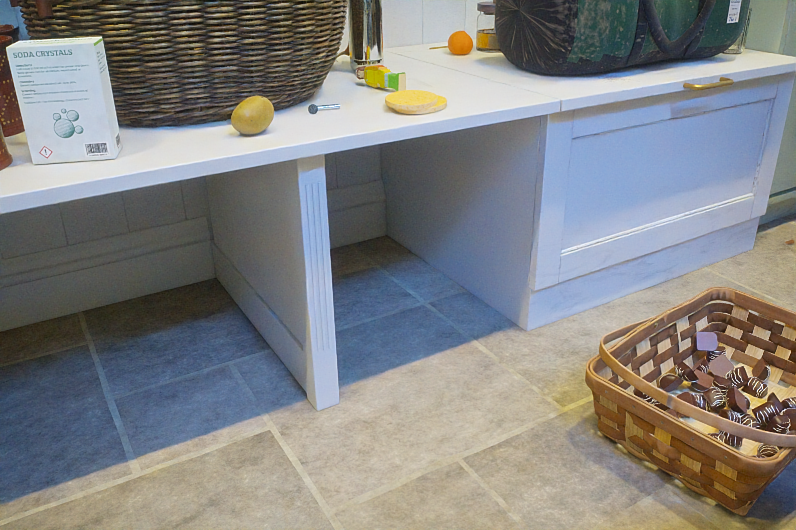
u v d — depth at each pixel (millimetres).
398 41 1706
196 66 1005
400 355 1357
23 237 1426
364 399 1233
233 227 1448
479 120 1112
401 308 1523
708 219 1596
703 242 1641
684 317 1275
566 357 1343
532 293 1393
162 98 1013
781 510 982
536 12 1301
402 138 1050
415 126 1054
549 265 1371
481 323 1461
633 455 1093
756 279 1621
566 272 1405
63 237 1468
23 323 1470
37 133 880
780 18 1568
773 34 1591
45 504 1011
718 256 1697
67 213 1455
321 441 1134
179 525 975
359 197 1798
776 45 1591
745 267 1678
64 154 897
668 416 978
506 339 1404
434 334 1425
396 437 1141
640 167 1418
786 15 1559
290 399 1235
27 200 812
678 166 1481
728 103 1478
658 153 1431
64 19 950
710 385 1218
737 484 928
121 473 1070
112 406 1222
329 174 1744
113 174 859
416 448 1116
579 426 1159
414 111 1099
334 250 1795
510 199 1375
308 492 1032
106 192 856
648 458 1058
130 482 1052
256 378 1294
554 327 1443
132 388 1269
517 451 1106
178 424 1176
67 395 1250
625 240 1466
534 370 1306
